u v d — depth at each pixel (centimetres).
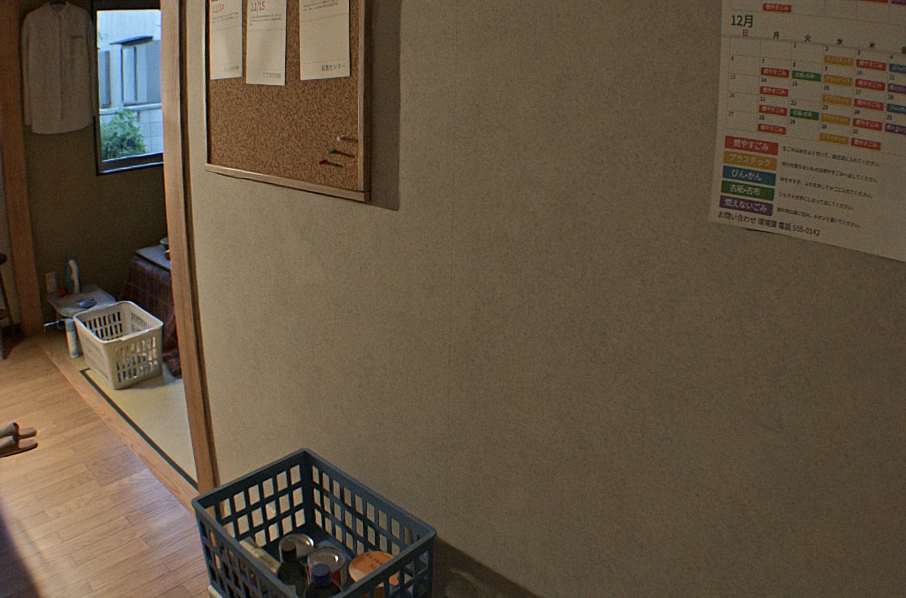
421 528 115.6
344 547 134.6
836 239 67.0
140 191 414.1
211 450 185.0
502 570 113.4
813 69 64.5
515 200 96.6
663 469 88.1
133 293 385.9
